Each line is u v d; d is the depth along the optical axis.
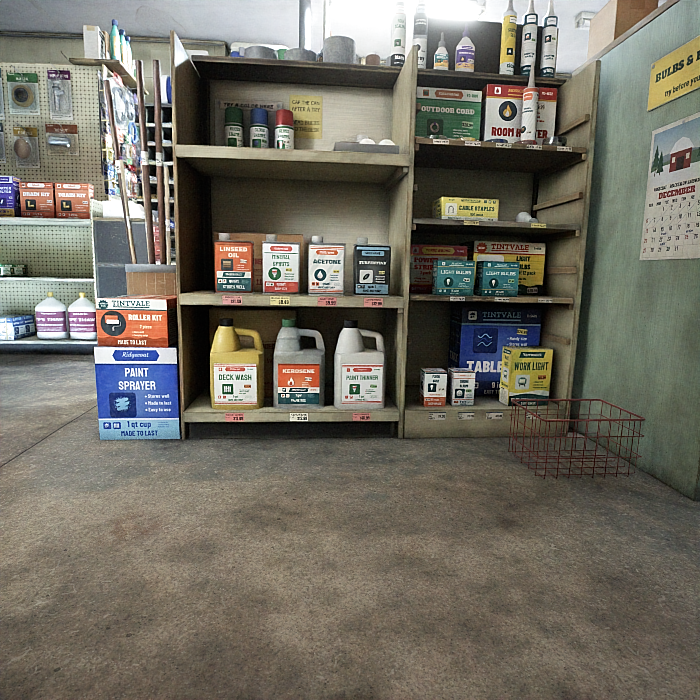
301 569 0.892
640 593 0.838
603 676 0.658
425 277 1.723
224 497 1.171
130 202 2.937
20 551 0.919
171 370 1.532
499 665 0.676
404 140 1.548
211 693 0.619
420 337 1.944
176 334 1.590
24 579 0.836
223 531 1.017
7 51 4.617
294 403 1.584
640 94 1.399
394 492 1.221
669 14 1.278
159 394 1.540
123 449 1.466
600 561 0.934
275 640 0.715
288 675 0.652
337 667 0.668
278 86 1.746
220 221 1.803
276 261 1.508
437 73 1.649
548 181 1.791
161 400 1.544
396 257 1.674
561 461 1.451
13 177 2.913
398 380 1.622
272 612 0.775
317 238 1.523
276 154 1.427
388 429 1.627
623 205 1.480
